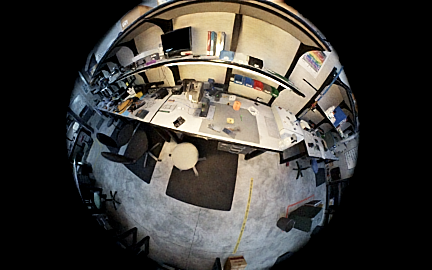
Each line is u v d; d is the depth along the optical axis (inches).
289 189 37.41
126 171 37.03
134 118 28.28
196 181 43.09
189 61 17.13
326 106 19.20
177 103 34.02
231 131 27.12
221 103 35.24
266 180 43.85
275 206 31.95
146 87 34.61
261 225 25.11
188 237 20.96
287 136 30.11
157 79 41.92
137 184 34.66
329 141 22.70
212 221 29.52
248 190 40.85
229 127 28.34
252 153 41.62
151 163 45.10
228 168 48.66
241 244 17.50
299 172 41.72
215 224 28.33
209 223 28.62
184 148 34.32
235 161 51.34
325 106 19.89
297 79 22.09
